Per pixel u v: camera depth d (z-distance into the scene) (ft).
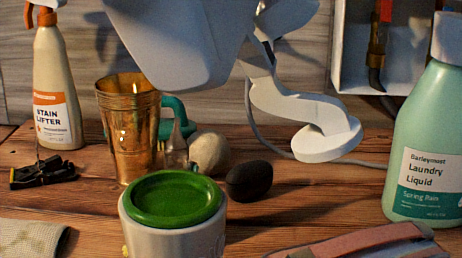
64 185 2.003
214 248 1.081
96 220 1.762
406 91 2.346
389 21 2.157
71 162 2.160
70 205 1.855
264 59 0.939
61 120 2.244
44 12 2.090
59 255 1.535
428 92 1.544
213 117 2.670
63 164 2.071
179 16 0.629
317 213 1.829
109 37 2.516
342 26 2.189
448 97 1.507
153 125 1.921
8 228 1.558
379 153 2.316
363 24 2.389
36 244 1.508
